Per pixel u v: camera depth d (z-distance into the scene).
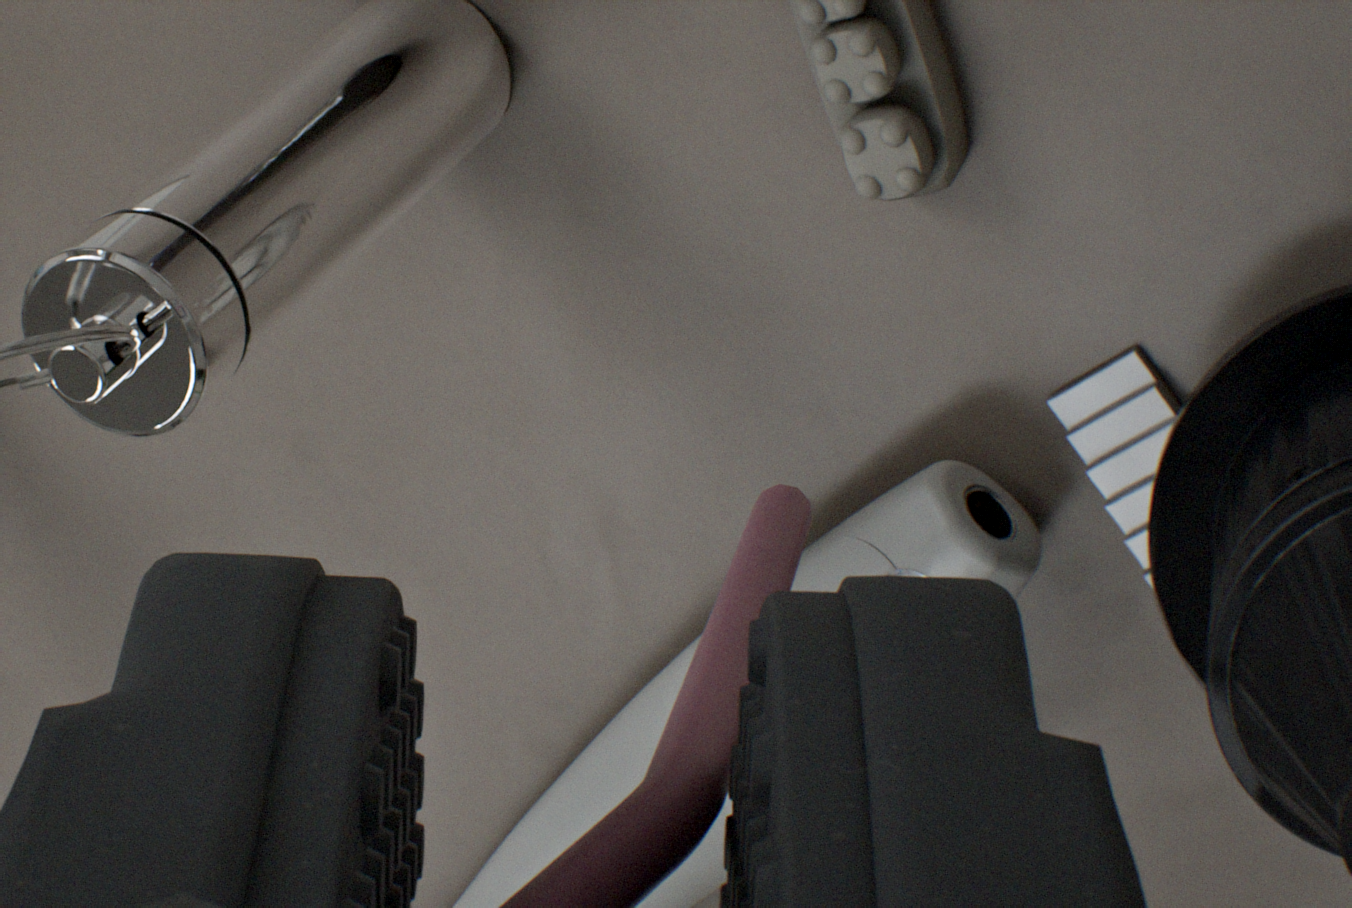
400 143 0.373
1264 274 0.366
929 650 0.118
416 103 0.379
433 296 0.423
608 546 0.429
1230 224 0.365
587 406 0.420
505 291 0.417
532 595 0.439
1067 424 0.386
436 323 0.425
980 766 0.111
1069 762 0.111
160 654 0.119
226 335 0.338
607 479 0.424
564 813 0.435
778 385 0.405
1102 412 0.383
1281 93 0.354
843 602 0.125
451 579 0.445
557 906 0.128
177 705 0.115
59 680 0.490
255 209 0.348
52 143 0.441
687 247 0.401
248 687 0.116
